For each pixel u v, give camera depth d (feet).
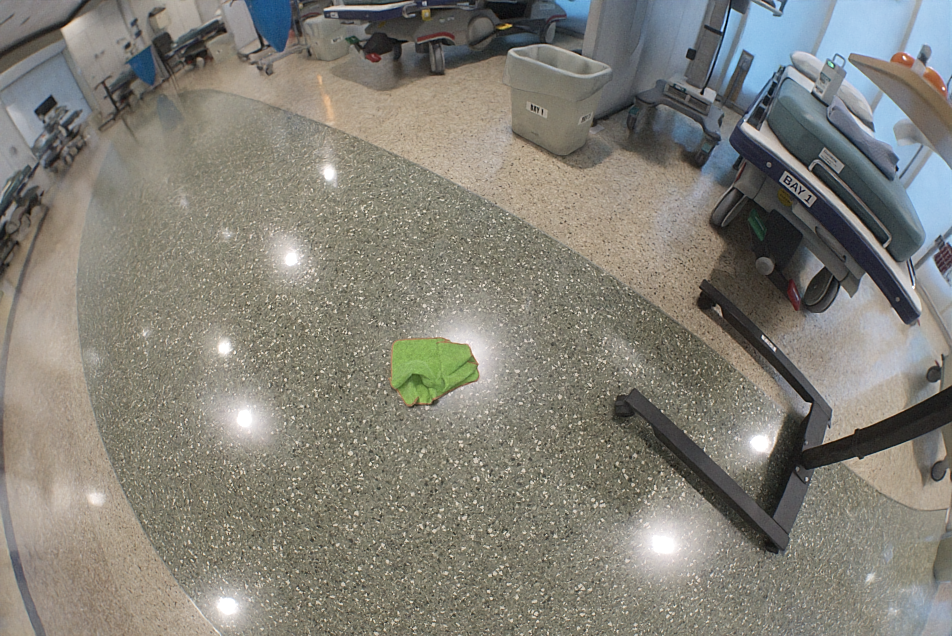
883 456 1.851
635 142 4.592
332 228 3.595
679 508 2.108
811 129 1.514
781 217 2.536
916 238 0.994
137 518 1.813
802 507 1.879
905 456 1.703
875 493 1.645
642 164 4.275
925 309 3.017
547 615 1.758
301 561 1.924
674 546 1.948
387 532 2.103
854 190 1.423
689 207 3.841
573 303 3.080
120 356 2.722
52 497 1.506
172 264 3.438
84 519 1.569
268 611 1.643
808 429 2.064
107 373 2.588
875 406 2.232
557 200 3.791
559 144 4.104
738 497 1.877
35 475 1.533
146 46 7.954
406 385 2.669
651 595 1.755
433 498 2.248
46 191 6.888
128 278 3.360
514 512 2.191
